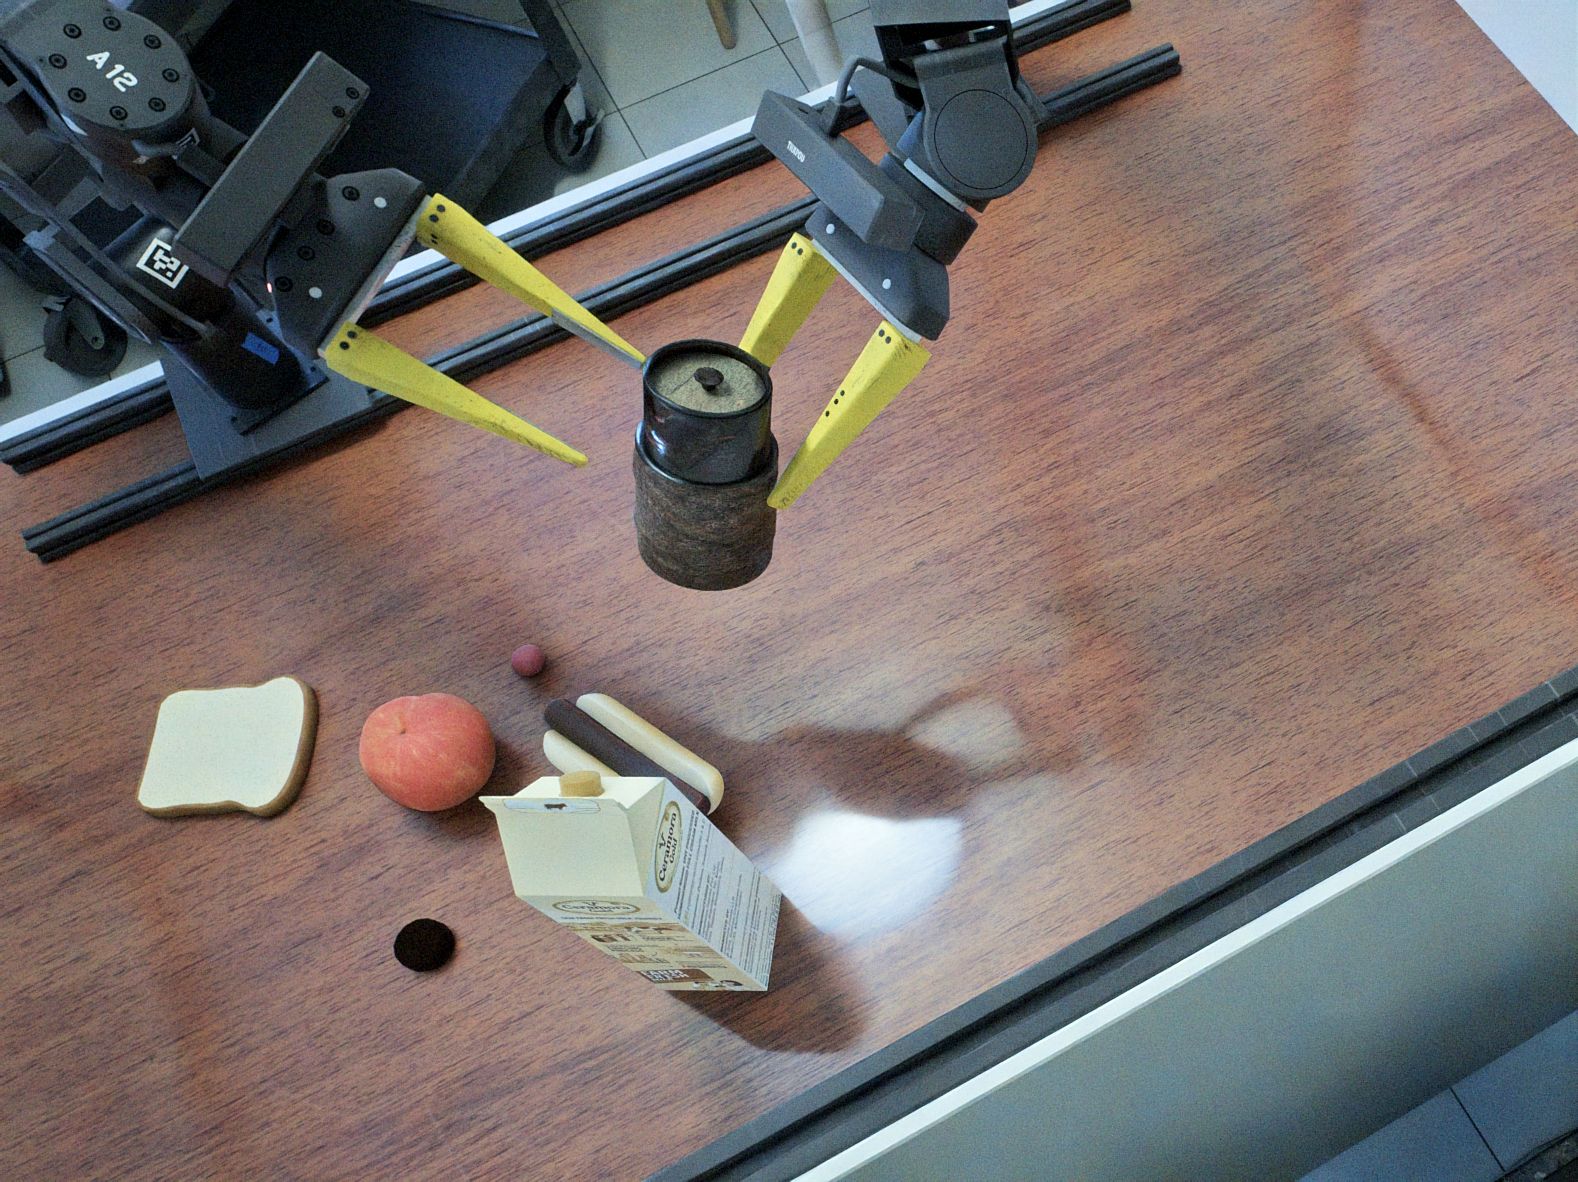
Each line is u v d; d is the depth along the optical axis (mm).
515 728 1072
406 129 2216
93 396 1201
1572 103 1273
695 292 1232
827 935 1006
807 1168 377
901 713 1072
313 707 1073
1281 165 1279
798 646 1096
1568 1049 1832
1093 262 1239
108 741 1072
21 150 958
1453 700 1071
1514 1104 1805
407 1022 985
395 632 1105
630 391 1192
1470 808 413
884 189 762
